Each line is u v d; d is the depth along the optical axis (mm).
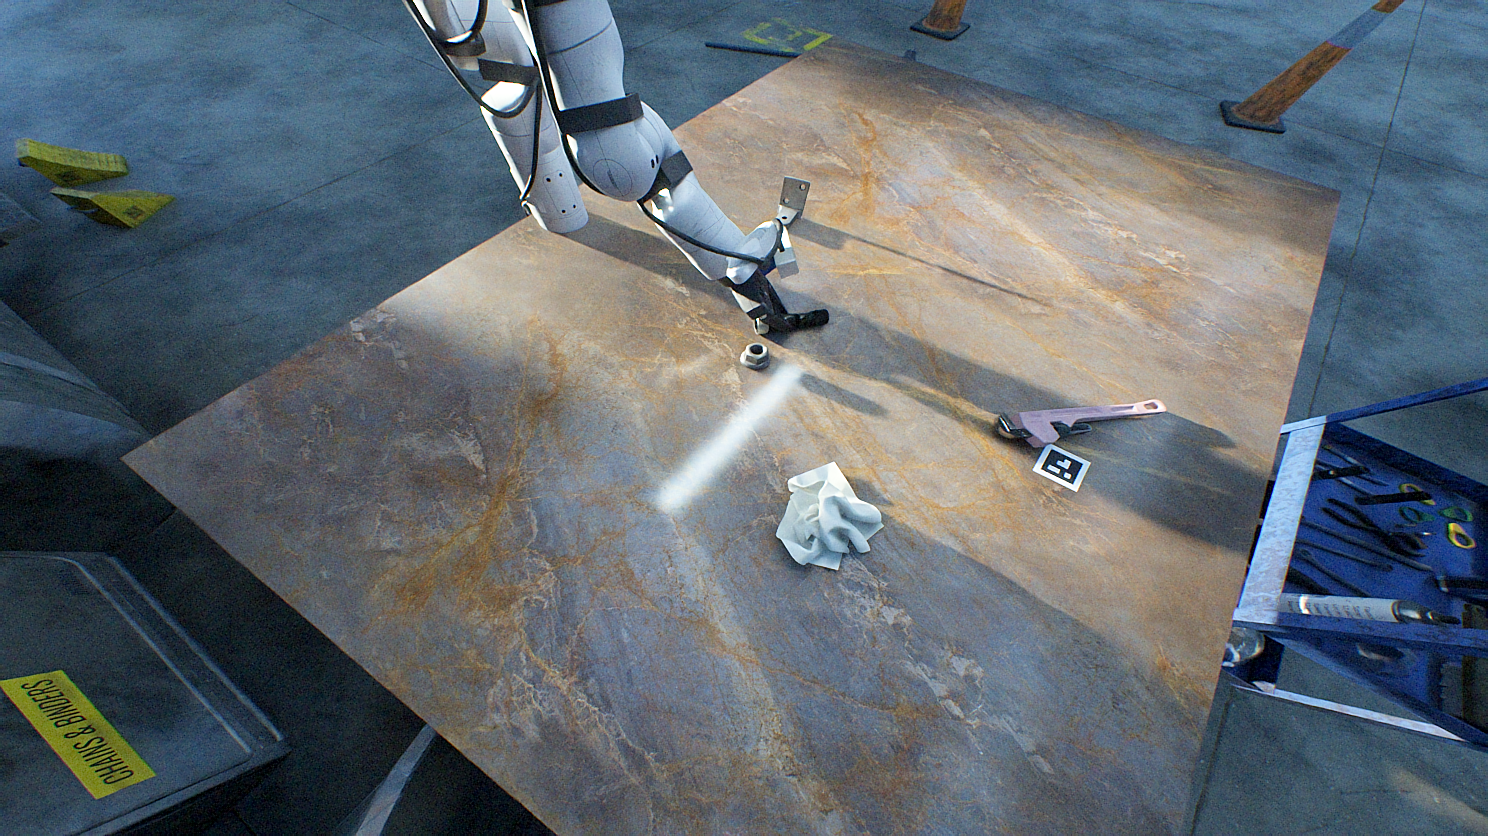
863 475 529
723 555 479
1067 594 473
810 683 425
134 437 773
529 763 389
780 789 386
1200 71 2810
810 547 470
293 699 1087
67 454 699
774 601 459
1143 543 502
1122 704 426
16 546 722
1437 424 1594
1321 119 2581
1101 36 2998
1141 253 734
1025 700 425
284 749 586
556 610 447
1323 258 745
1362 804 1064
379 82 2411
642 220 729
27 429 653
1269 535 877
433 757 1044
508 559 469
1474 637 562
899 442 552
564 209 667
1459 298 1908
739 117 884
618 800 379
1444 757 1115
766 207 756
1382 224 2133
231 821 979
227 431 527
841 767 395
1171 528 511
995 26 3012
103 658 552
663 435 545
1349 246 2047
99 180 1956
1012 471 538
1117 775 400
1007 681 432
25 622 535
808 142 851
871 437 554
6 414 632
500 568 465
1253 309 682
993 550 492
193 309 1639
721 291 661
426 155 2123
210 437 522
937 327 642
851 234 731
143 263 1737
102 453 739
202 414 536
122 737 487
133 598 655
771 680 425
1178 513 520
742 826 374
